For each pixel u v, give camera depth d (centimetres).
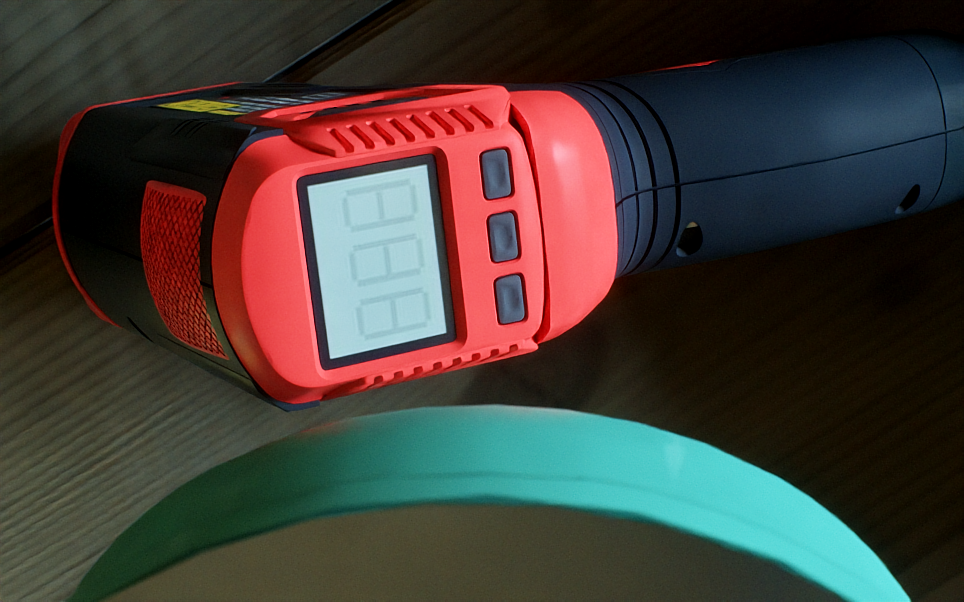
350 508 10.2
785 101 31.2
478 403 37.5
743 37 36.1
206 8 35.8
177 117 29.5
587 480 10.4
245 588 9.5
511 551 9.5
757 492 14.4
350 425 15.1
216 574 9.8
